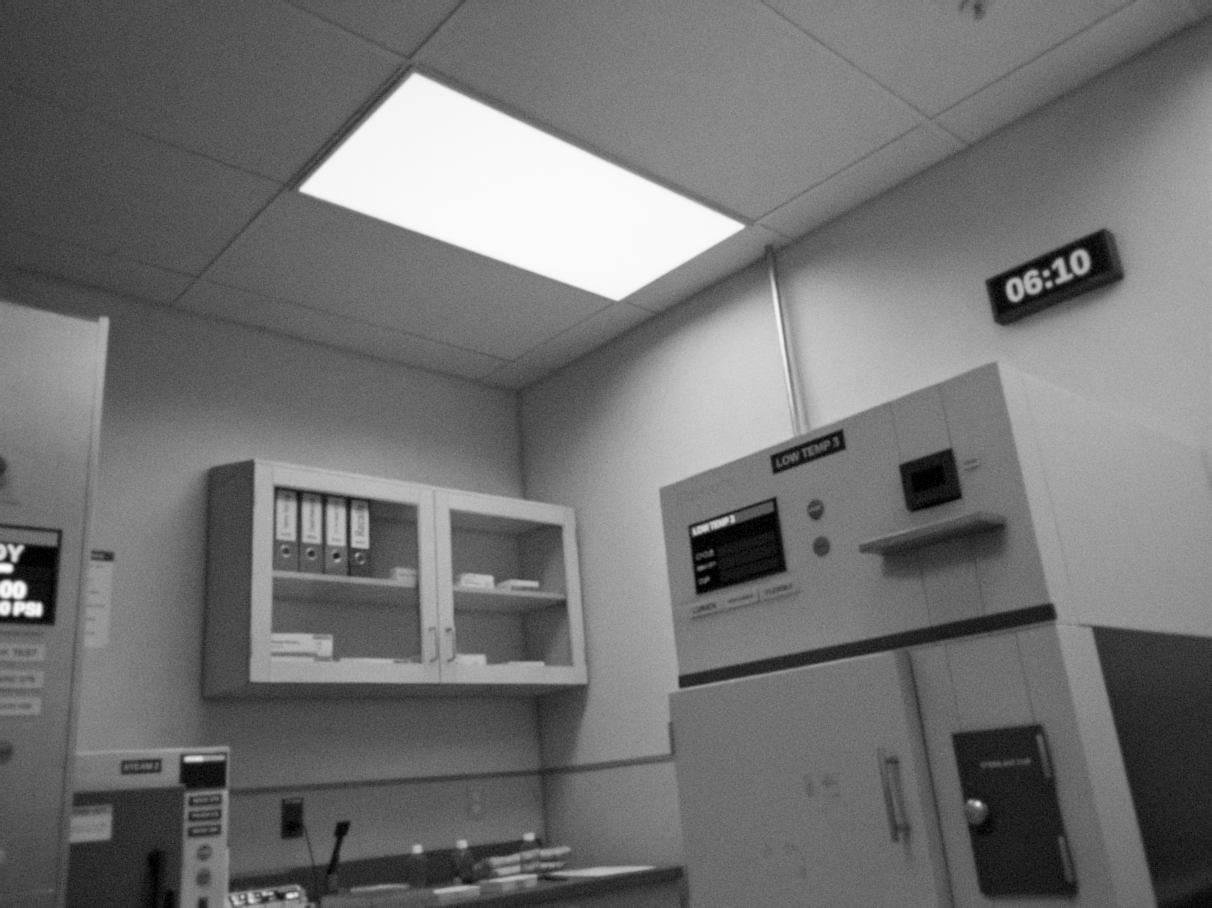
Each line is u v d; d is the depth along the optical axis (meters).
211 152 2.578
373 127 2.530
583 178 2.817
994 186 2.758
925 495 1.700
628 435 3.698
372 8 2.165
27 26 2.130
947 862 1.585
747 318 3.353
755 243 3.251
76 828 2.161
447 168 2.718
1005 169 2.741
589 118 2.579
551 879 3.007
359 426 3.673
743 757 1.848
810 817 1.724
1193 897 1.564
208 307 3.341
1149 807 1.551
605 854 3.463
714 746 1.901
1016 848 1.496
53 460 1.669
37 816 1.510
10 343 1.676
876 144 2.793
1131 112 2.511
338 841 2.908
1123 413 2.417
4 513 1.597
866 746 1.666
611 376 3.818
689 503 2.109
